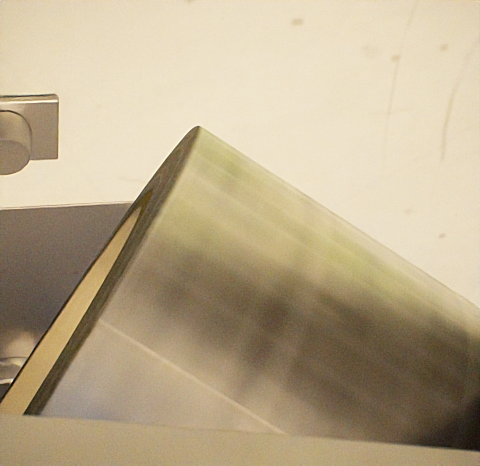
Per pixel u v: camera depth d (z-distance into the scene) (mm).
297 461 73
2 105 408
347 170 471
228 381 129
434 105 456
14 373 500
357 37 425
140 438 75
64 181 444
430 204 495
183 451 73
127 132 434
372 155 468
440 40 434
